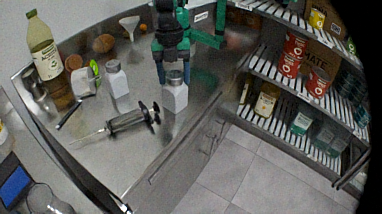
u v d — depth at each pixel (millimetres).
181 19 539
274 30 1206
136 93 532
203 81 551
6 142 450
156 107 451
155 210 712
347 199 950
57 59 483
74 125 472
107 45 672
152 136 436
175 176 705
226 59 629
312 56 918
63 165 926
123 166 392
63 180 374
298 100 1443
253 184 1226
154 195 608
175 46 358
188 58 386
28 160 409
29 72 499
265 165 1308
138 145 423
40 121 493
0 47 421
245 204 1142
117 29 789
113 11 740
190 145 676
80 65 616
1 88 476
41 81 553
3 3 339
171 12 315
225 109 916
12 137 461
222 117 936
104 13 709
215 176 1298
